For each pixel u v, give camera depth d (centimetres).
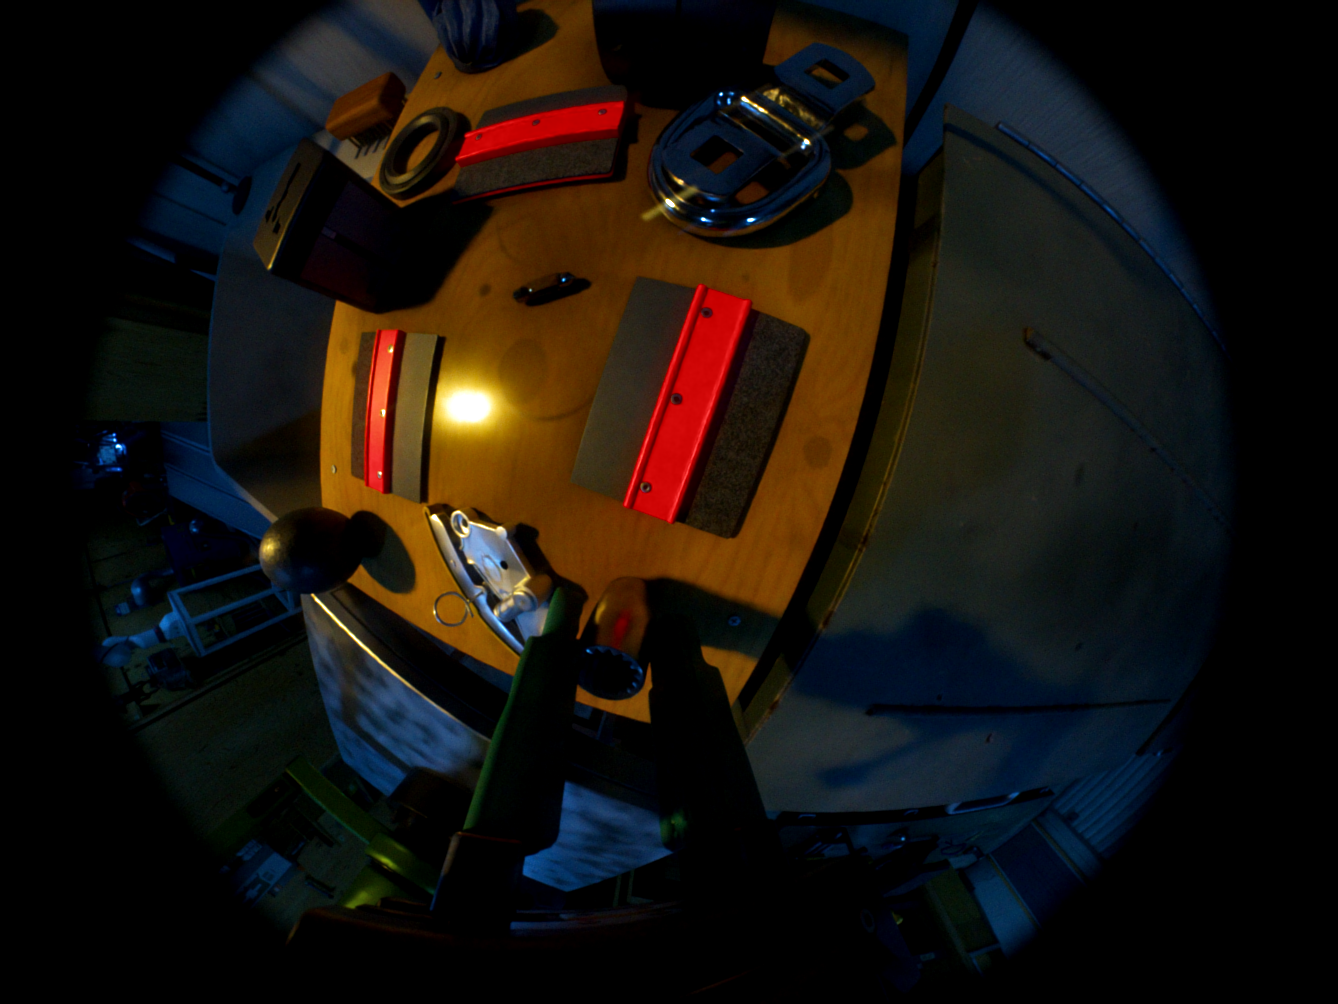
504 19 6.0
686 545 11.6
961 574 9.9
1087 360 7.0
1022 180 5.8
